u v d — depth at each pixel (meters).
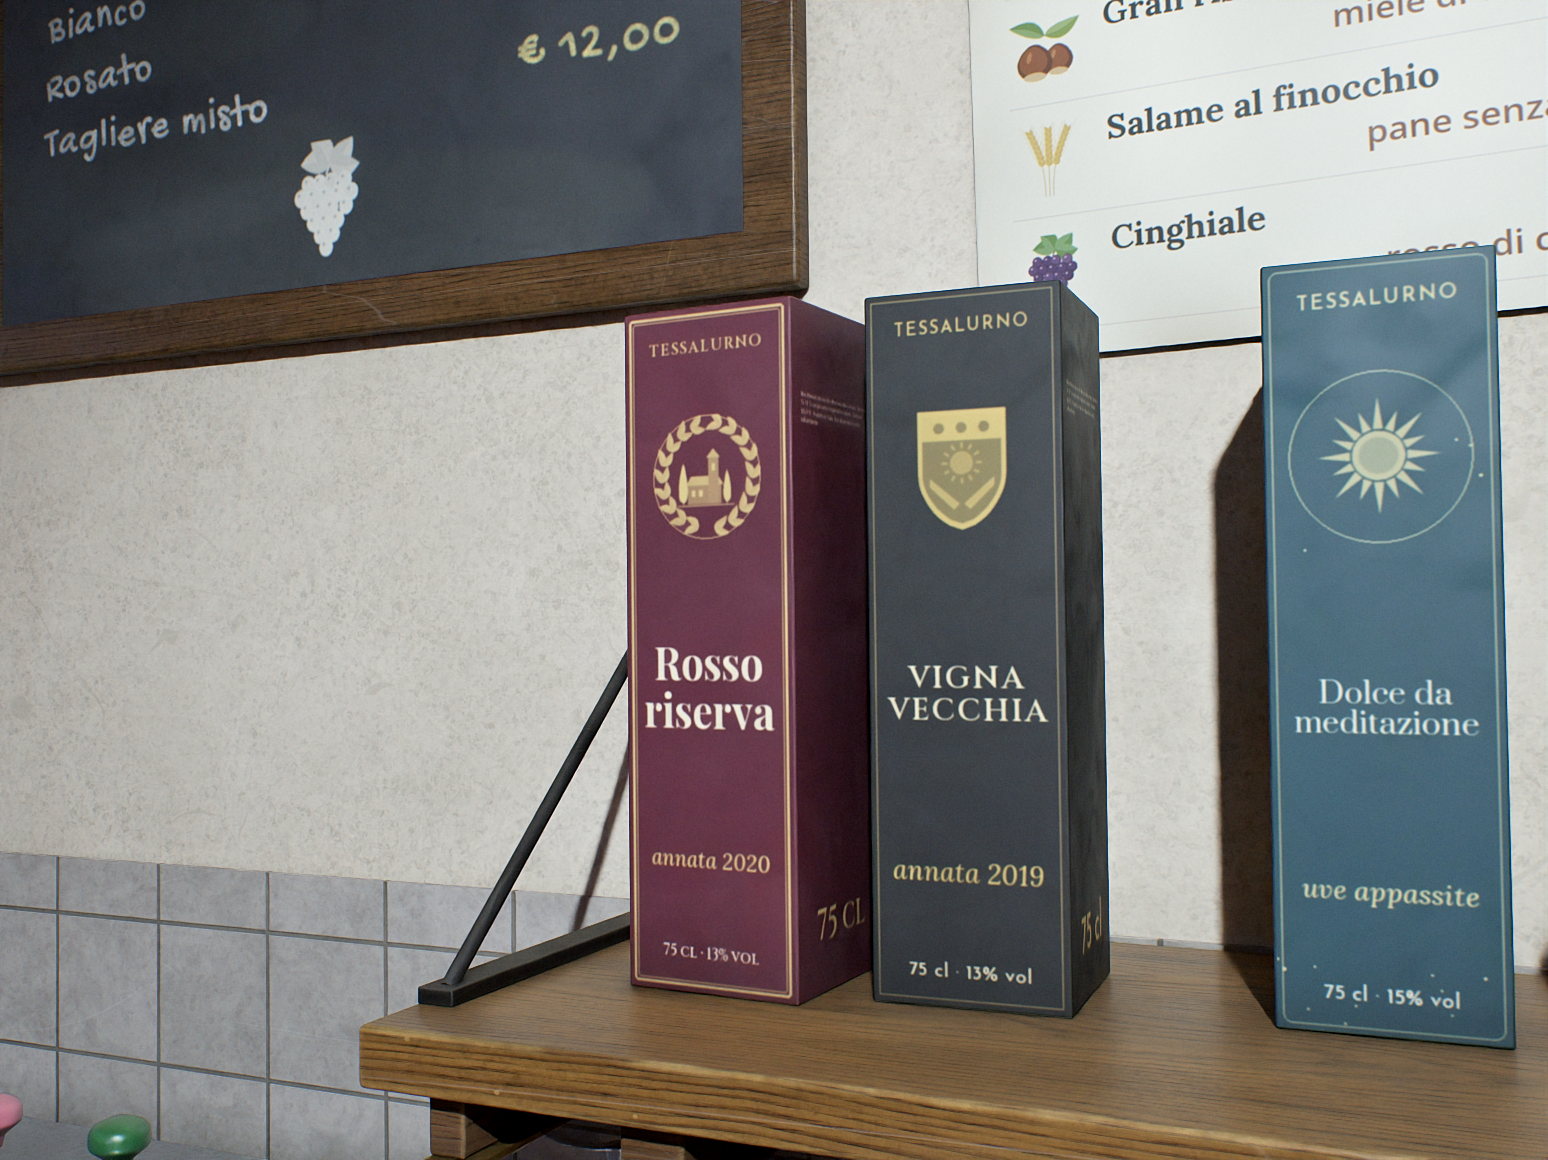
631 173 0.944
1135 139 0.833
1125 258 0.833
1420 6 0.774
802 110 0.908
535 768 0.991
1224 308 0.810
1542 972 0.742
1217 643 0.814
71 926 1.153
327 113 1.045
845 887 0.741
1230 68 0.813
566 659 0.983
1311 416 0.648
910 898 0.697
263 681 1.088
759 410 0.711
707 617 0.722
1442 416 0.628
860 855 0.757
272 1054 1.070
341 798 1.057
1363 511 0.639
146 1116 1.118
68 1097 1.151
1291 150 0.798
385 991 1.030
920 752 0.697
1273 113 0.803
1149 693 0.829
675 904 0.727
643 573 0.739
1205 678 0.817
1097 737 0.734
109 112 1.131
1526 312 0.756
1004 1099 0.559
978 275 0.868
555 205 0.967
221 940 1.091
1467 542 0.623
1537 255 0.749
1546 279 0.747
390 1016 0.687
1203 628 0.818
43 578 1.182
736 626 0.714
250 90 1.075
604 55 0.954
